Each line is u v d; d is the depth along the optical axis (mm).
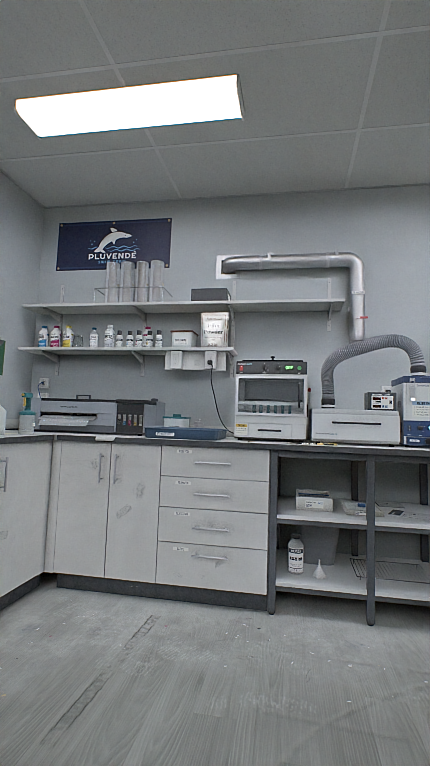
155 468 2384
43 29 1829
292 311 2977
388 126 2355
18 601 2272
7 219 2999
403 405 2336
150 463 2392
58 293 3336
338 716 1465
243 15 1736
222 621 2122
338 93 2132
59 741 1313
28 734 1338
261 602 2261
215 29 1803
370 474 2191
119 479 2415
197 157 2695
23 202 3171
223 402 3018
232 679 1654
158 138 2523
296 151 2603
